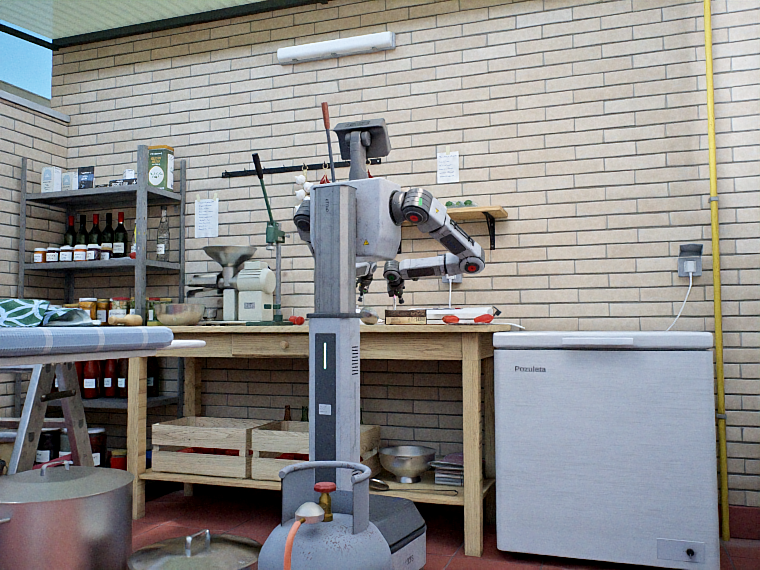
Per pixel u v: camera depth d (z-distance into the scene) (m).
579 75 3.107
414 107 3.357
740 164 2.863
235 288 3.404
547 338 2.507
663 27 2.994
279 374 3.519
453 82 3.298
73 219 3.930
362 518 1.491
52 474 1.796
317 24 3.560
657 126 2.980
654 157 2.975
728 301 2.853
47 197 3.630
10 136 3.686
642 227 2.981
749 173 2.850
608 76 3.060
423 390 3.261
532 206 3.139
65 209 4.043
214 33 3.768
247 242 3.627
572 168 3.090
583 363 2.464
